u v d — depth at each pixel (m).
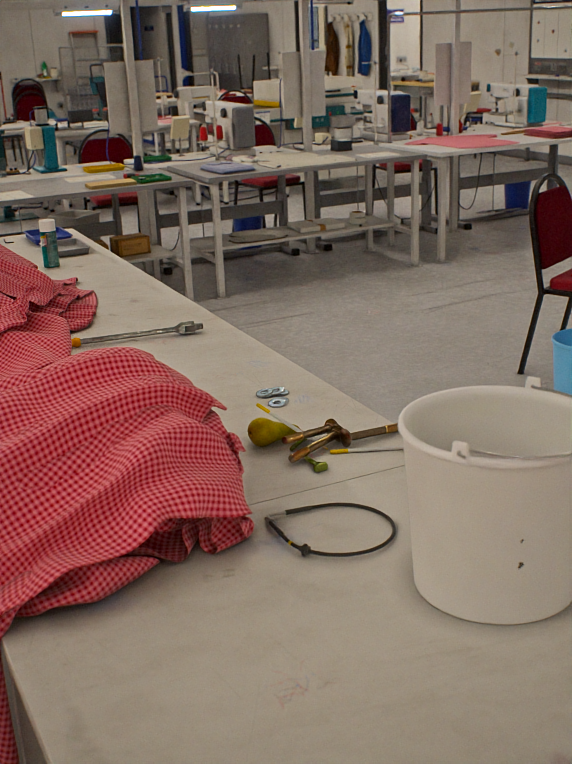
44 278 3.220
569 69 10.894
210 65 18.817
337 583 1.653
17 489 1.667
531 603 1.507
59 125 9.778
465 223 8.235
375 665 1.440
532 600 1.505
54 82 15.775
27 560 1.605
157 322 3.148
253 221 7.683
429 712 1.338
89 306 3.321
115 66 6.630
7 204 5.683
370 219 7.385
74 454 1.717
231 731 1.318
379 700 1.366
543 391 1.649
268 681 1.415
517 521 1.444
